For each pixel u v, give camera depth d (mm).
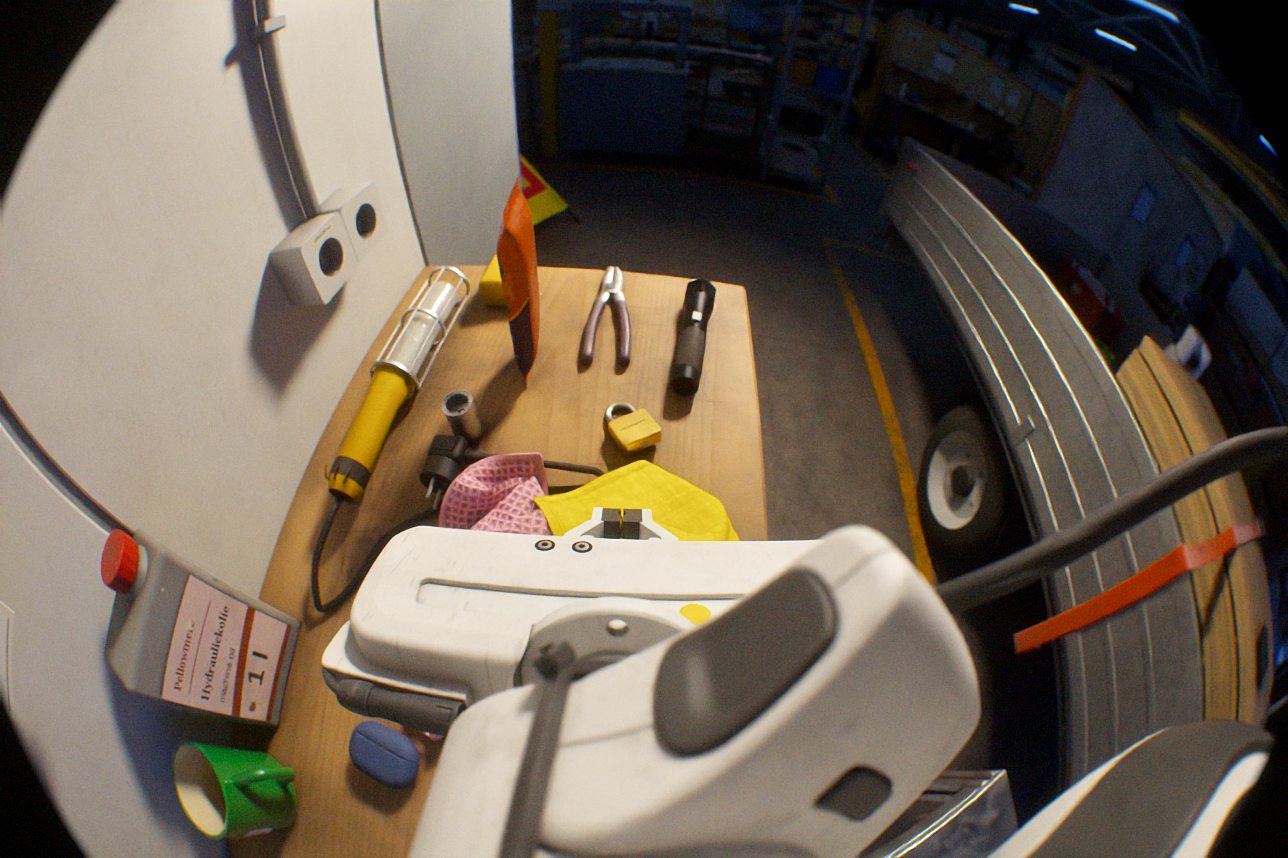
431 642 112
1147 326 1068
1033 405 781
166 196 129
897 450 1574
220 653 178
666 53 3285
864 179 3426
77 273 66
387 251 472
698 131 2807
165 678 119
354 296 425
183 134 117
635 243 2225
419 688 108
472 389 438
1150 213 1286
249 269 250
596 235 2254
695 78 4790
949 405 1752
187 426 208
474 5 428
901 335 1998
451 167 576
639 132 2722
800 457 1521
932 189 1161
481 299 522
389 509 356
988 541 1022
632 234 2280
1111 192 1390
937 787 436
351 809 205
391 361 380
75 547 84
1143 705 290
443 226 607
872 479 1490
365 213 364
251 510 293
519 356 411
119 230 95
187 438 209
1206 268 1182
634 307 526
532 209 2015
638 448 398
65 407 78
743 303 549
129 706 100
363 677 106
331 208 309
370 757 219
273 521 325
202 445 227
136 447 153
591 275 560
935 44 2833
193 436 216
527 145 3177
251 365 279
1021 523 928
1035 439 770
